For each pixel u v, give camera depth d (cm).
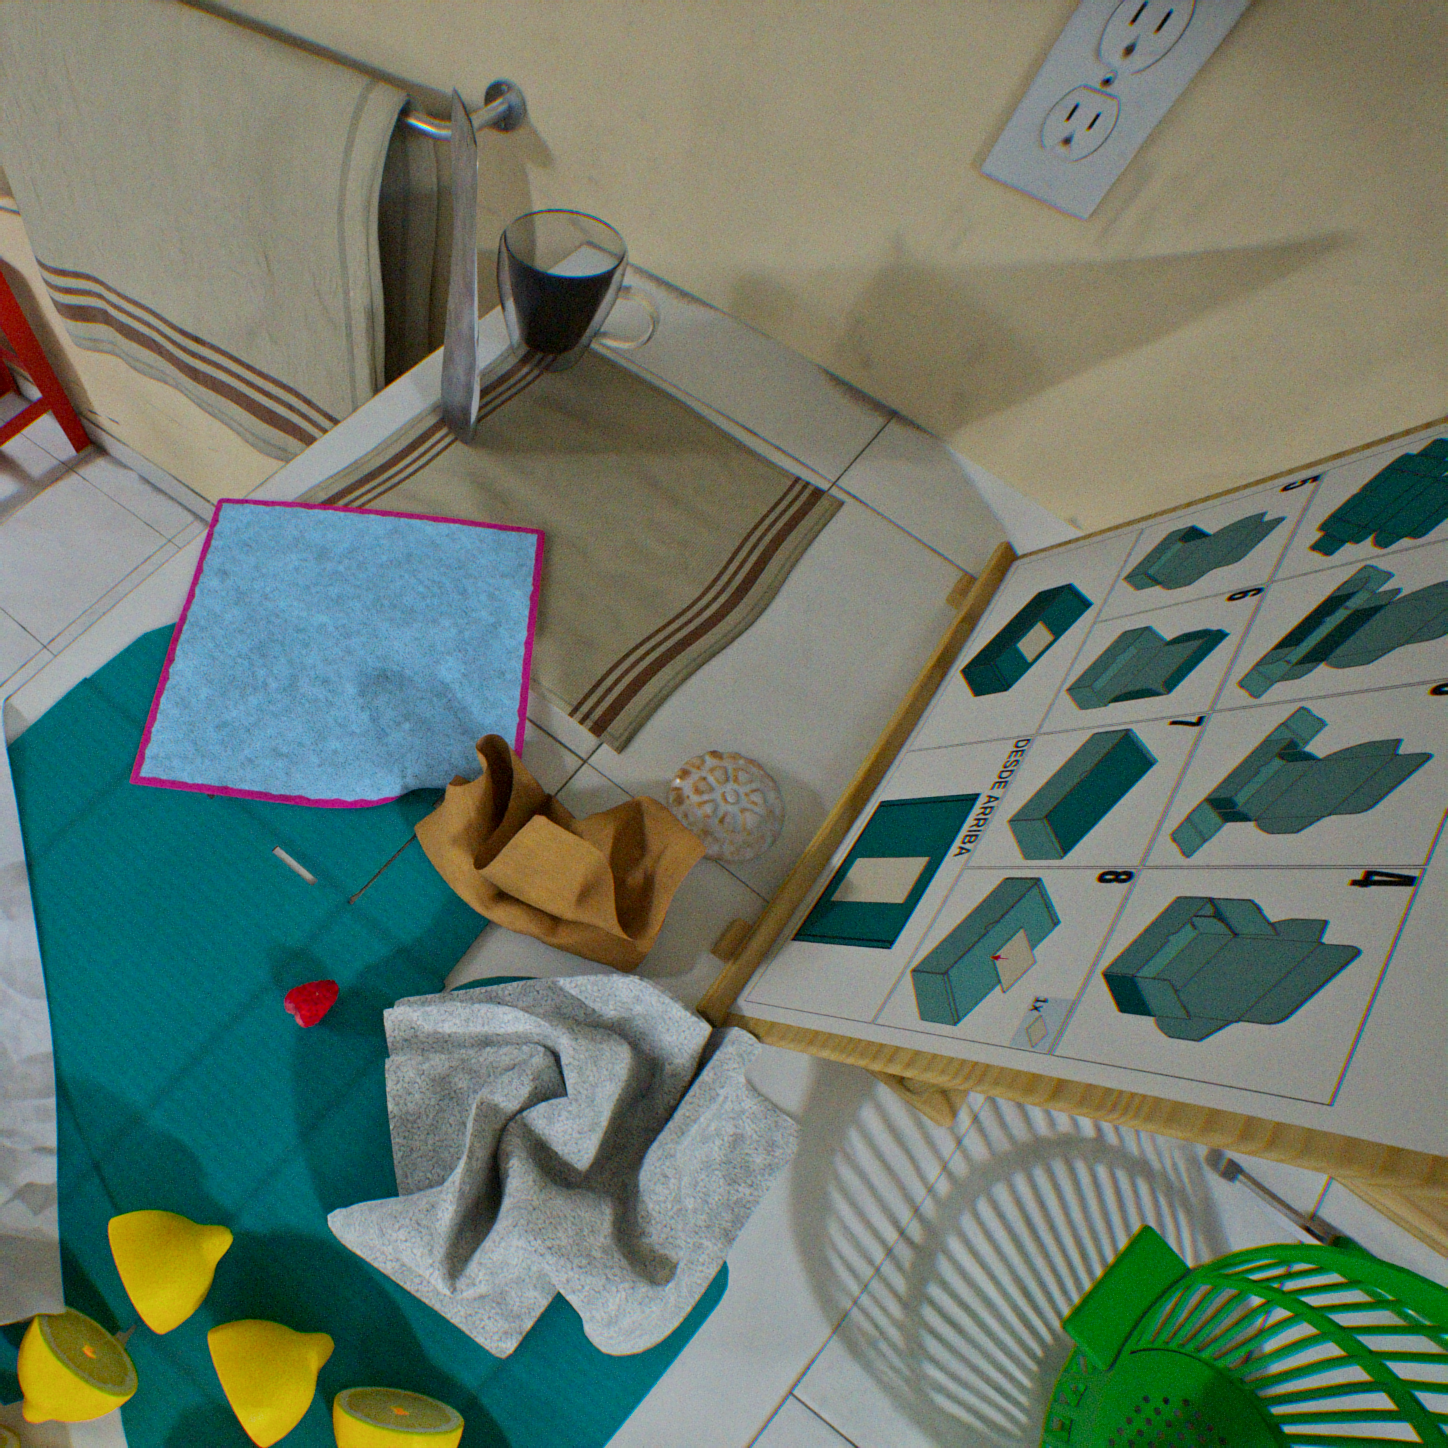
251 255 82.5
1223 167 39.2
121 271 100.6
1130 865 31.6
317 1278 42.4
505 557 56.3
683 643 54.3
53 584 167.4
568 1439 39.6
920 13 42.3
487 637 54.2
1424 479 33.5
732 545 56.9
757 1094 44.8
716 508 58.0
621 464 59.3
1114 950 29.6
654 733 52.3
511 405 61.2
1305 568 34.7
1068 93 40.5
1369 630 30.3
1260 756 30.1
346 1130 44.8
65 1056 46.2
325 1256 42.7
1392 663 28.6
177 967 47.7
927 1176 43.5
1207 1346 38.6
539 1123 41.2
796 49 47.2
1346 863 25.1
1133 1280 32.5
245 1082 45.7
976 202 47.0
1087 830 34.5
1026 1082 28.9
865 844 46.0
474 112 64.9
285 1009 46.9
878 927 40.7
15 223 129.1
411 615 54.8
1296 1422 37.3
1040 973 31.6
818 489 58.6
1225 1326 40.3
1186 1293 37.5
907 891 40.9
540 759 51.8
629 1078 42.7
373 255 71.3
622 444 60.0
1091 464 53.7
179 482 166.4
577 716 52.6
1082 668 41.8
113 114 77.7
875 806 47.7
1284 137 37.4
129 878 49.5
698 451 59.7
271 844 50.0
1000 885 36.4
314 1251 42.8
